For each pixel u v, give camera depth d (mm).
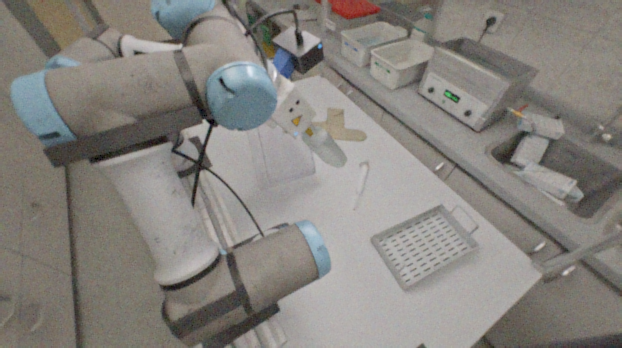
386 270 718
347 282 693
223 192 861
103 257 1535
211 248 257
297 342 601
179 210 230
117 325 1318
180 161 835
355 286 687
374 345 604
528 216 817
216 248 262
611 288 723
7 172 1273
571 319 859
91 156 187
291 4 1854
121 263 1517
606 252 716
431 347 606
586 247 605
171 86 198
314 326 624
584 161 1003
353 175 933
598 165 973
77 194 1806
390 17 1622
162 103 199
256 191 870
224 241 752
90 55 489
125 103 189
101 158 192
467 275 719
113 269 1493
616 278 686
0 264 1007
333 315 641
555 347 265
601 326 788
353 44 1266
